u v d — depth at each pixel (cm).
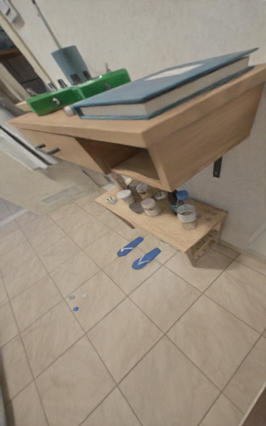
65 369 71.2
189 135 18.3
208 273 85.8
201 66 17.3
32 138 44.0
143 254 103.0
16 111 94.4
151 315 78.2
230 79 18.2
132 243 109.5
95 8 26.4
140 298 84.8
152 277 91.2
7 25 40.8
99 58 34.3
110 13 25.7
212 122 19.6
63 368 71.6
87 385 65.9
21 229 153.0
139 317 78.8
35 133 36.3
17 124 39.1
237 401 54.6
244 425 49.7
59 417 61.4
